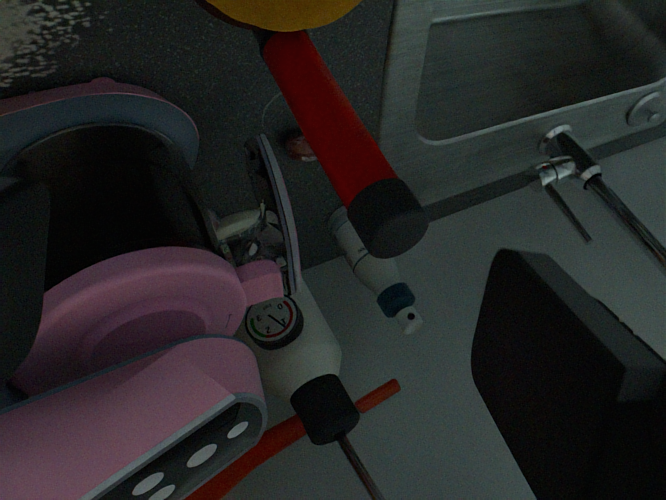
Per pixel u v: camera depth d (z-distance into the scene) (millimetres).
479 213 740
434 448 523
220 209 450
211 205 440
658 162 951
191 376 225
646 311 738
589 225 800
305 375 417
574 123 768
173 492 234
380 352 566
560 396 63
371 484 401
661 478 50
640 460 52
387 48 466
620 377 57
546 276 77
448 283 654
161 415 211
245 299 301
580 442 58
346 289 596
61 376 234
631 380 57
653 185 908
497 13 793
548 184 690
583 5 896
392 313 534
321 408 409
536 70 752
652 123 930
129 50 308
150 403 210
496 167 715
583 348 61
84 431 191
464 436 543
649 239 687
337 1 300
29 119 258
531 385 70
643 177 911
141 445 202
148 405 209
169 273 245
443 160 630
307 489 450
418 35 478
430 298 632
